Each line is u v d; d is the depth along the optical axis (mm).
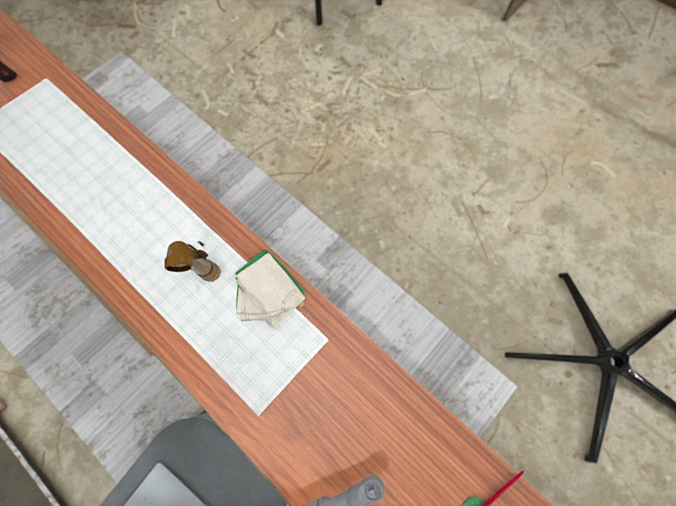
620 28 1883
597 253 1536
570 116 1738
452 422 790
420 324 1456
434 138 1716
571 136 1706
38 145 1012
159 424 1364
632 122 1721
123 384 1408
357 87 1810
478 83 1804
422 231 1578
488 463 767
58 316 1490
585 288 1493
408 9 1953
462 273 1519
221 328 856
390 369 824
